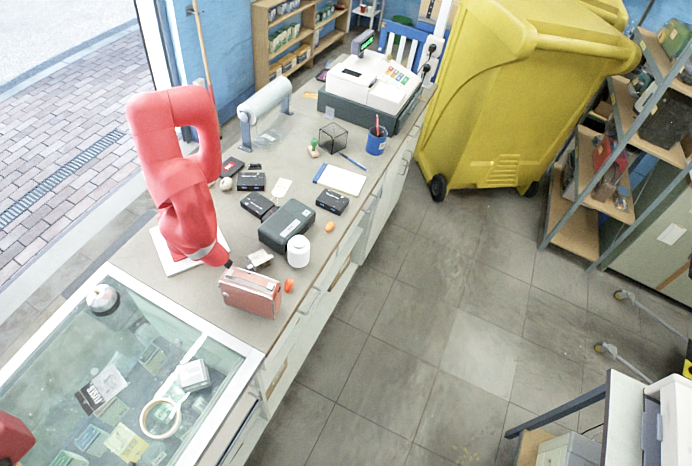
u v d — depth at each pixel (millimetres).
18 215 2205
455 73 2171
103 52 3619
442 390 1805
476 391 1814
